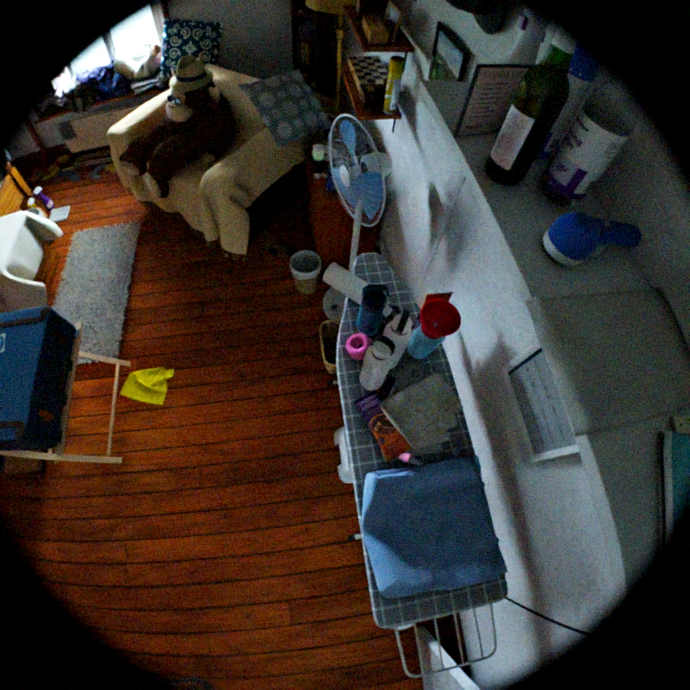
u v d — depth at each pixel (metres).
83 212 2.451
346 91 2.492
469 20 0.759
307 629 1.412
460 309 1.104
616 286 0.438
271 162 1.942
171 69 2.164
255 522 1.607
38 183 2.614
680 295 0.396
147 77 2.378
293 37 2.139
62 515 1.554
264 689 1.279
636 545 0.296
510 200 0.499
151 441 1.750
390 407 0.936
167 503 1.622
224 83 2.011
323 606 1.457
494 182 0.516
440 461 0.924
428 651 1.221
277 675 1.317
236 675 1.302
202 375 1.921
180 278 2.201
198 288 2.178
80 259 2.209
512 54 0.515
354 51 2.046
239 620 1.414
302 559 1.544
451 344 1.206
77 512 1.568
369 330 1.036
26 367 1.184
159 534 1.556
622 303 0.421
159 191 1.906
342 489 1.689
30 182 2.625
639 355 0.388
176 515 1.600
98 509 1.584
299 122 1.888
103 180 2.611
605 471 0.331
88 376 1.887
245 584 1.484
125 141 1.979
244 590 1.472
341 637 1.401
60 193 2.549
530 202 0.500
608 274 0.446
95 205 2.483
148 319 2.062
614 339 0.396
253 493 1.665
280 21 2.165
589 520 0.602
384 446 0.893
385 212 1.866
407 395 0.986
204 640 1.364
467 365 1.099
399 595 0.730
